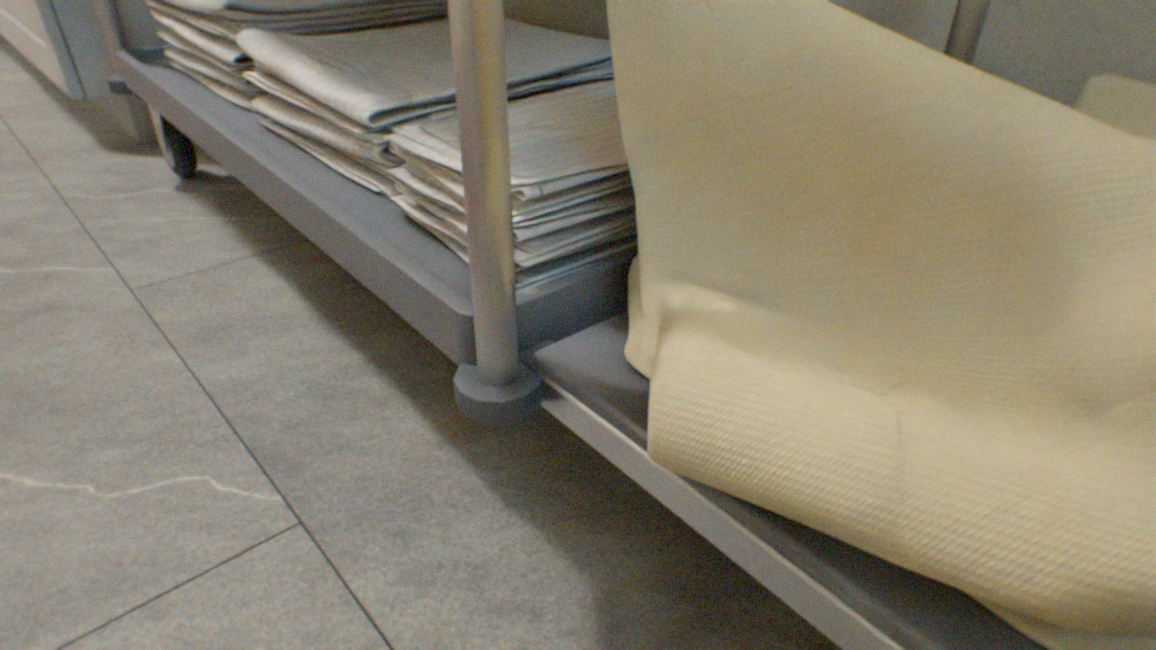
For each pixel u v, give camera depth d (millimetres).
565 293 454
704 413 299
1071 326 281
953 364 297
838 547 308
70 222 967
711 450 296
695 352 315
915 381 292
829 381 291
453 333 439
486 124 341
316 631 457
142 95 929
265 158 639
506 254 382
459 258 516
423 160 520
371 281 518
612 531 527
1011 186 295
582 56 713
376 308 790
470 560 504
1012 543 233
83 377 680
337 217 534
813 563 303
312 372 689
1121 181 277
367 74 653
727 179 395
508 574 494
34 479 569
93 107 1409
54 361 701
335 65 658
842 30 343
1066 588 224
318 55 681
